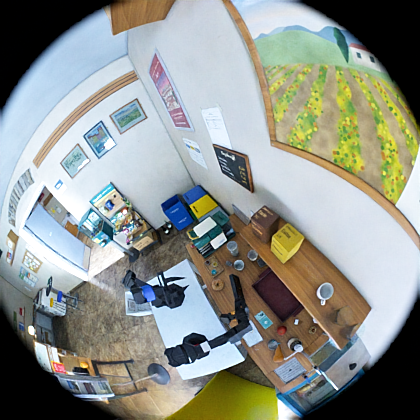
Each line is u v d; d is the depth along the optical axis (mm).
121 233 2379
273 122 318
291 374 281
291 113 248
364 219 192
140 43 437
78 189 1538
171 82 632
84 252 2999
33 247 1237
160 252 2431
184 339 652
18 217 813
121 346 1251
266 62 179
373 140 94
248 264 922
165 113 1289
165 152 1983
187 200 1923
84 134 1187
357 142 135
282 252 425
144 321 1576
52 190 1243
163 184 2280
